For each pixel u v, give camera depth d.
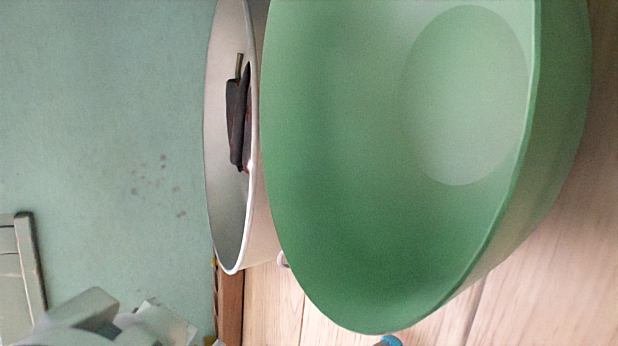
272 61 0.157
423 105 0.133
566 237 0.089
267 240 0.256
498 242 0.053
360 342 0.190
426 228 0.120
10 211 0.439
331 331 0.223
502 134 0.100
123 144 0.472
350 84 0.159
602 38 0.079
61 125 0.436
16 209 0.441
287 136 0.161
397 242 0.126
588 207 0.084
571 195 0.088
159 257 0.535
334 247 0.133
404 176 0.139
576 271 0.086
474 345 0.118
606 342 0.079
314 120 0.163
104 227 0.492
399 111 0.146
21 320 0.537
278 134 0.161
